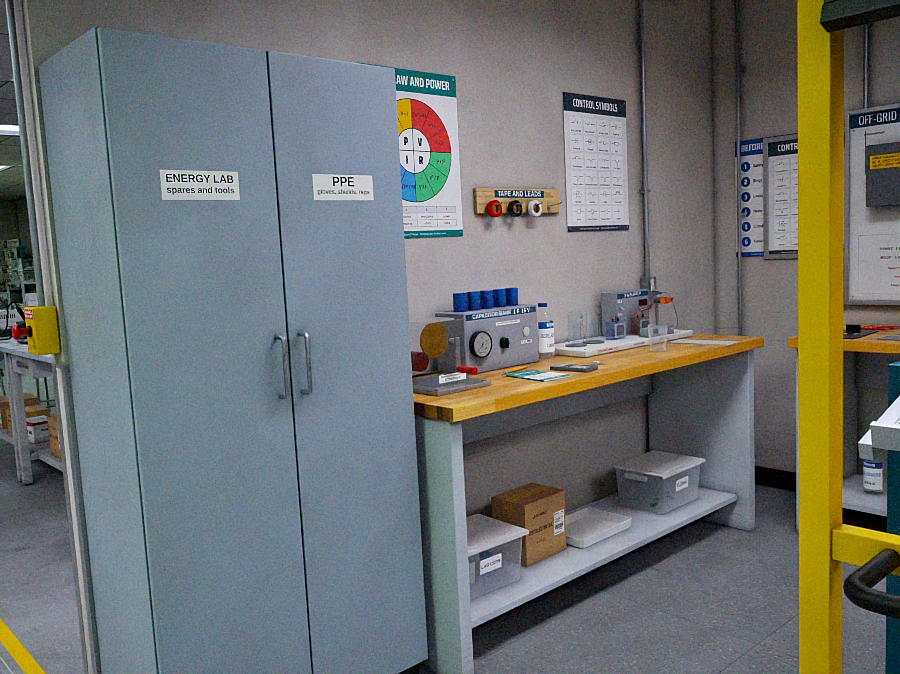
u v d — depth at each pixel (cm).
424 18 298.7
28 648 292.1
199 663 201.4
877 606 84.3
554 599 310.4
